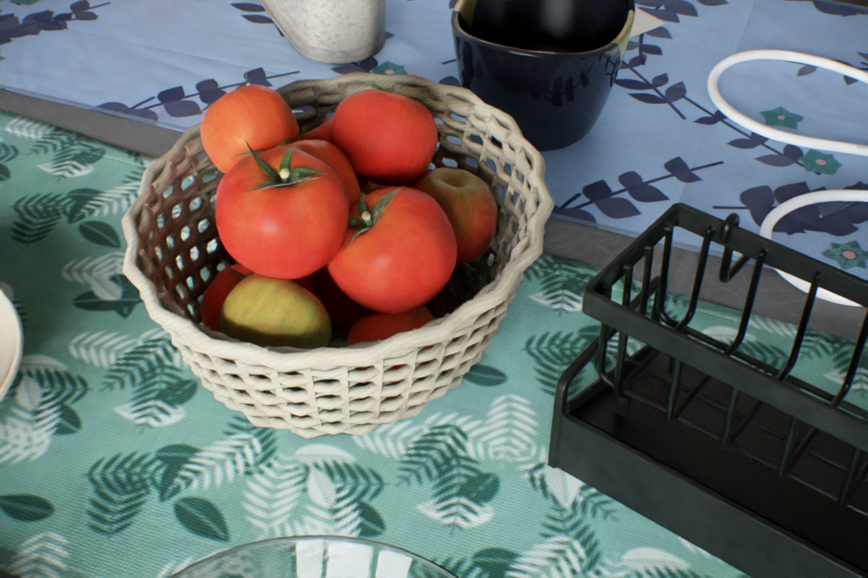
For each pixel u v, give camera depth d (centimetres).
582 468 56.7
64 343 63.9
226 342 52.2
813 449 52.8
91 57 86.8
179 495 56.2
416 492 56.6
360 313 61.7
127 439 58.8
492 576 53.0
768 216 72.8
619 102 83.6
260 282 54.8
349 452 58.4
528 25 84.5
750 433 57.2
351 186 60.4
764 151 79.3
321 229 53.7
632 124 81.5
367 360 51.9
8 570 52.7
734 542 52.8
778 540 51.1
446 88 68.8
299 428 58.4
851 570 49.4
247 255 54.1
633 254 54.7
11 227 71.4
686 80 86.1
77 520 54.9
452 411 60.7
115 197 73.9
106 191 74.4
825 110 83.4
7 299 59.4
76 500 55.8
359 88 69.5
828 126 81.9
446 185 62.6
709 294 68.2
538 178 62.2
